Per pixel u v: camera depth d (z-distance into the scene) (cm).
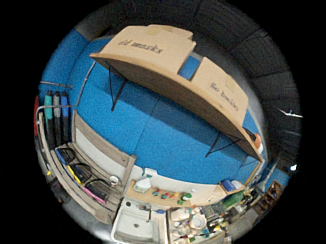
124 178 42.1
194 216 45.4
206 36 48.0
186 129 44.0
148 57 16.6
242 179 66.5
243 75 56.4
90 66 30.8
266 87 40.6
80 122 34.9
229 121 19.7
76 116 33.6
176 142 44.8
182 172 48.8
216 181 55.3
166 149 45.1
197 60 37.9
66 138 27.8
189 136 44.8
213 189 57.6
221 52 50.3
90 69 30.0
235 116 21.4
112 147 39.7
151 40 15.2
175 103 41.5
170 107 41.6
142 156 44.8
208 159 48.8
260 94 63.1
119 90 37.7
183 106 40.4
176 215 43.4
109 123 40.4
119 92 37.9
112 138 41.9
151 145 44.1
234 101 20.7
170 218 43.6
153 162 45.9
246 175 66.5
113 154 40.4
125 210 41.3
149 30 13.7
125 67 18.8
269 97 45.0
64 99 22.9
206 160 48.8
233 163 53.5
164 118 42.3
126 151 43.7
